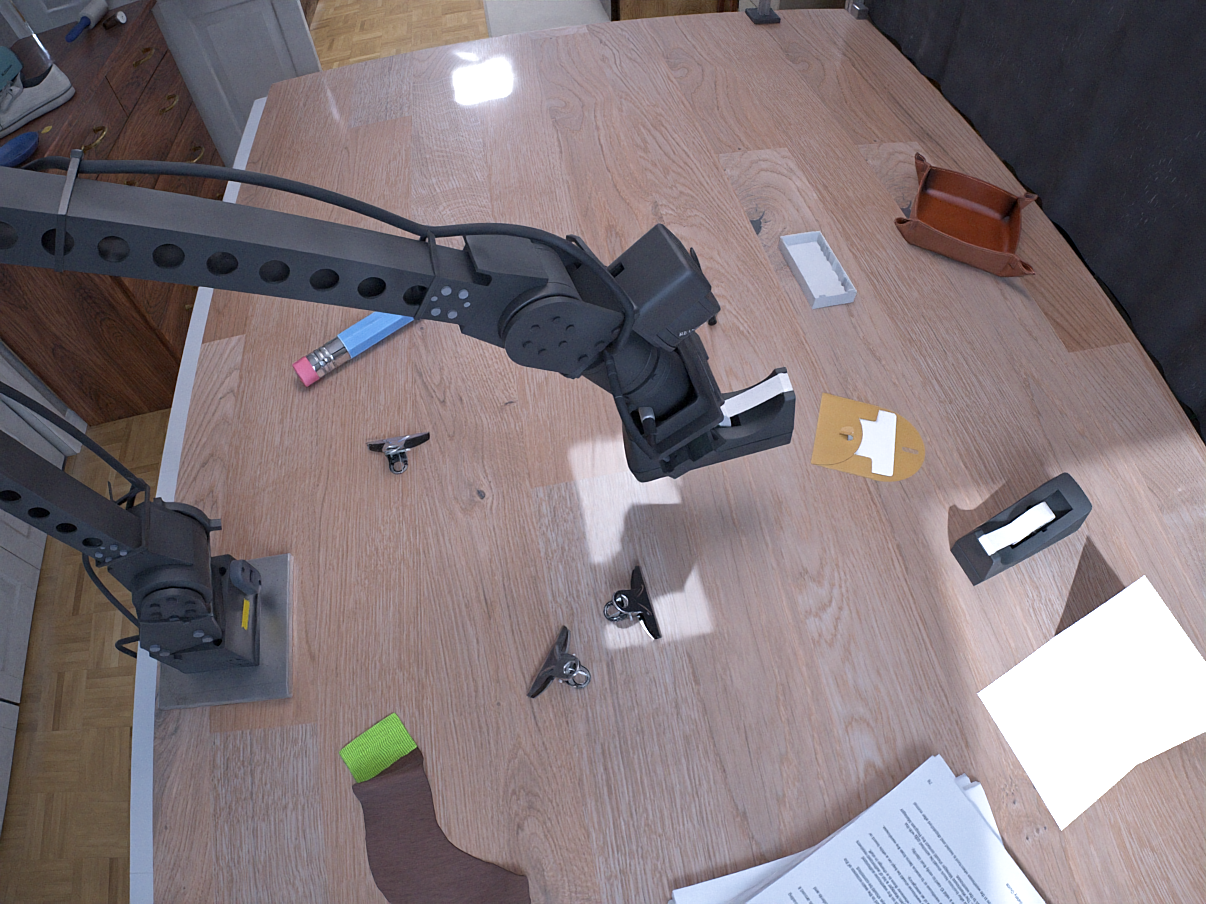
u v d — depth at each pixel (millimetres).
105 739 1315
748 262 891
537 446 753
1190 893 464
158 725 596
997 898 468
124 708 1356
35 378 1588
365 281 378
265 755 583
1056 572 642
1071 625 610
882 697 592
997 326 820
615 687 612
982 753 555
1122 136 754
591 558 681
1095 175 825
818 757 568
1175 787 512
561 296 401
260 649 628
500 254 395
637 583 651
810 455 731
